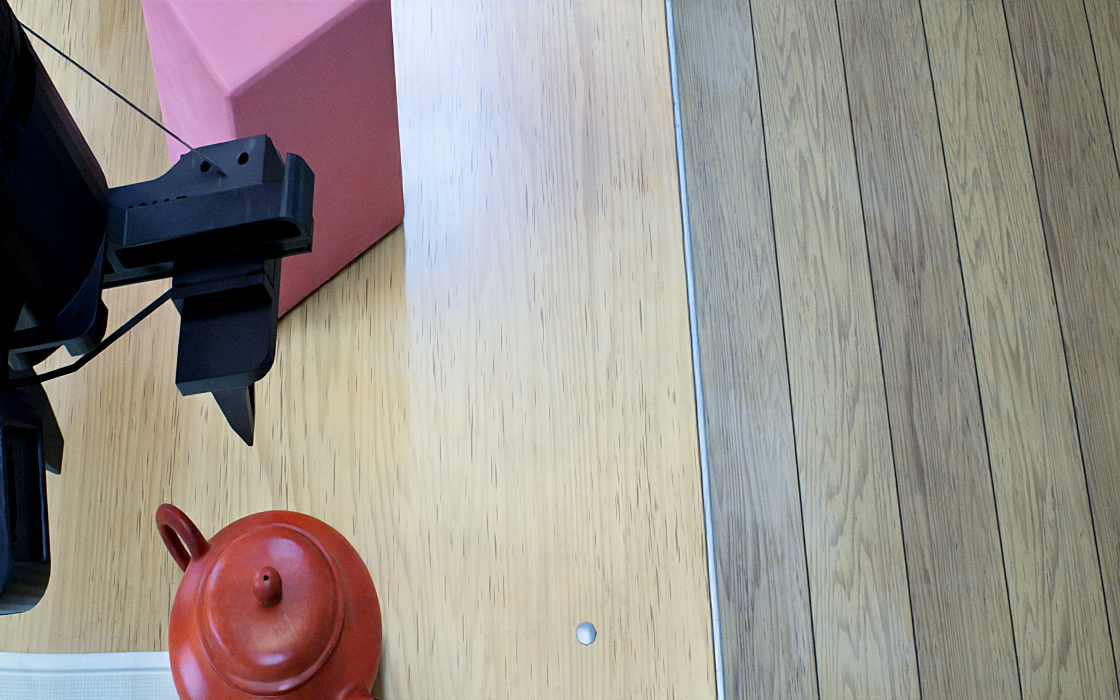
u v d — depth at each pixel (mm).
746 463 1651
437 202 866
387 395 822
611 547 792
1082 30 1865
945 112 1818
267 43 740
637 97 893
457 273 850
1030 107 1822
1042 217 1766
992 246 1751
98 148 878
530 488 803
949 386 1686
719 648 773
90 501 799
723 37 1855
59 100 531
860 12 1870
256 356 550
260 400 821
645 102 891
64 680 761
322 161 793
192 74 760
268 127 757
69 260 536
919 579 1604
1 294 523
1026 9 1876
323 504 799
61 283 537
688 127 1807
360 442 812
